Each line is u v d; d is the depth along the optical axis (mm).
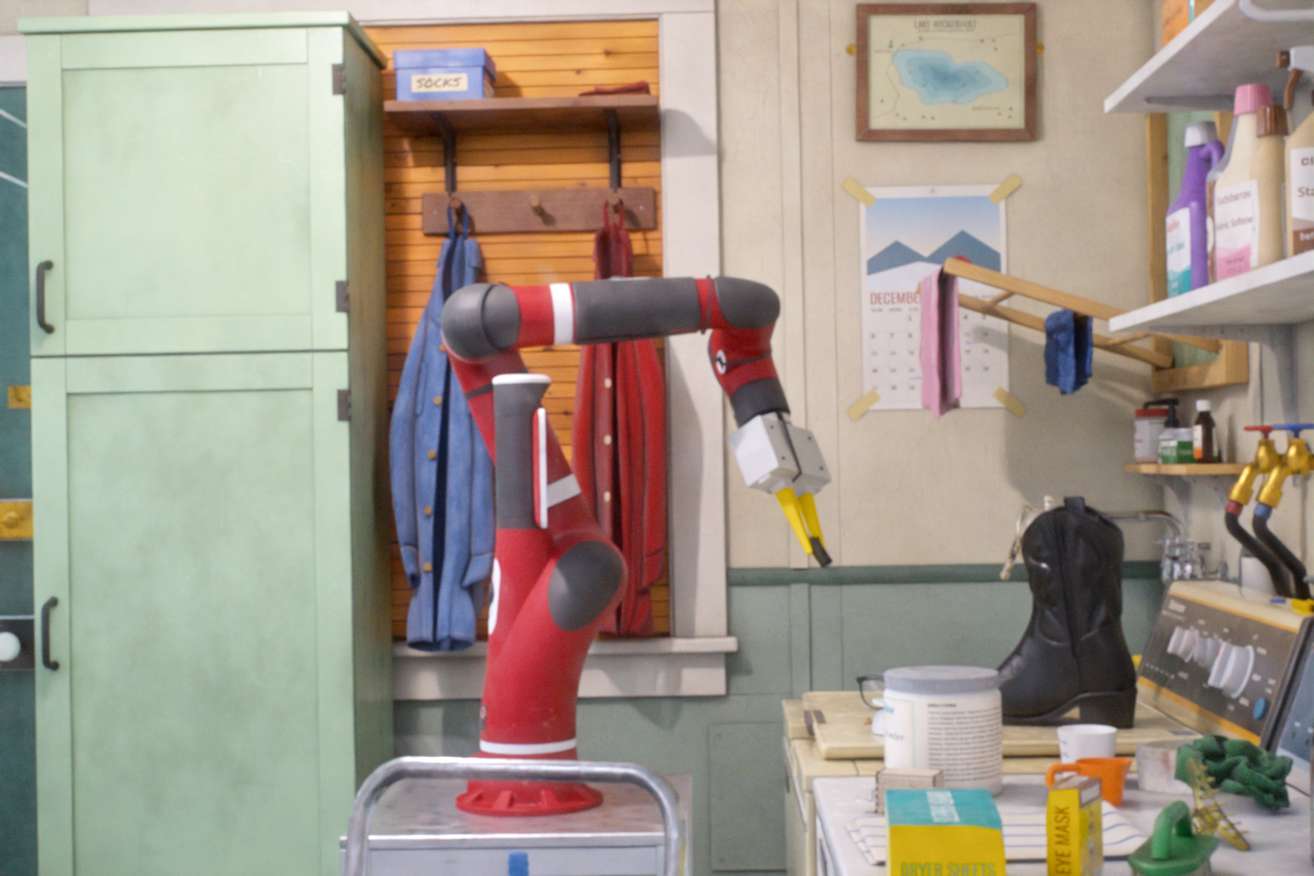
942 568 3592
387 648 3516
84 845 3202
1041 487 3593
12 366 3658
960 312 3599
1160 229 3473
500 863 2440
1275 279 2045
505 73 3634
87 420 3211
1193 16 2691
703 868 3604
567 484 2829
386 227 3637
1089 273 3596
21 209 3661
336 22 3192
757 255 3615
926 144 3608
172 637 3202
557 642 2590
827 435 3607
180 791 3198
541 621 2595
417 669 3608
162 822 3198
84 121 3217
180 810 3198
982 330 3597
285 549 3198
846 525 3604
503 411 2639
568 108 3424
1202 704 2528
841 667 3601
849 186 3608
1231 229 2422
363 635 3279
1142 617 3585
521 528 2629
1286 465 2570
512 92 3633
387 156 3639
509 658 2608
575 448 3467
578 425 3465
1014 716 2471
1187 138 2828
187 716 3199
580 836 2435
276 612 3197
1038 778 2186
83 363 3206
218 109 3211
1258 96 2430
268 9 3628
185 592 3202
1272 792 1953
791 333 3606
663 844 2431
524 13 3613
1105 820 1866
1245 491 2704
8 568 3653
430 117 3488
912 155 3609
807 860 2251
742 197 3617
